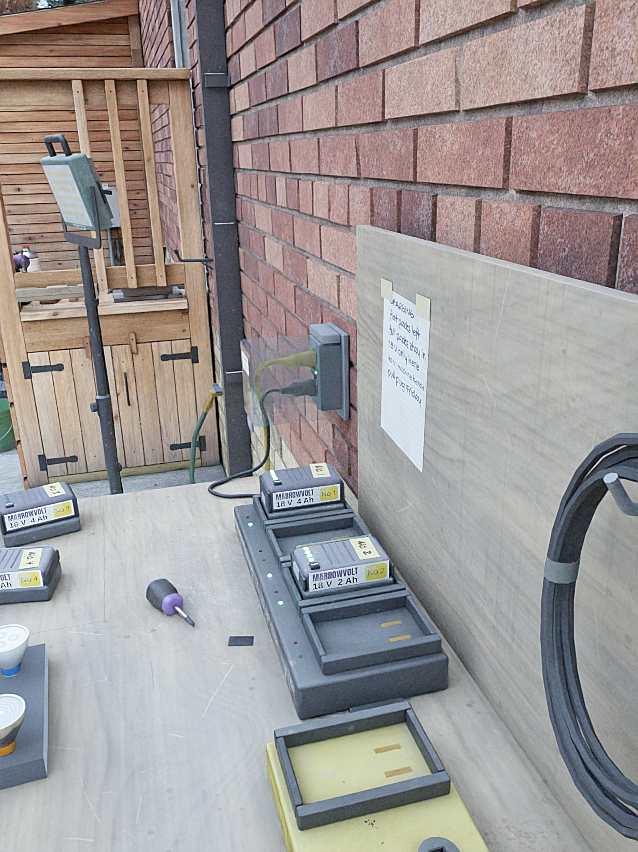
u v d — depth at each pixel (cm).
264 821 64.8
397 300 90.4
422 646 77.8
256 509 110.0
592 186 56.1
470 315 71.6
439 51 80.1
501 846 61.8
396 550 102.0
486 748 72.0
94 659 86.4
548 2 60.1
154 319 322.7
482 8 69.0
